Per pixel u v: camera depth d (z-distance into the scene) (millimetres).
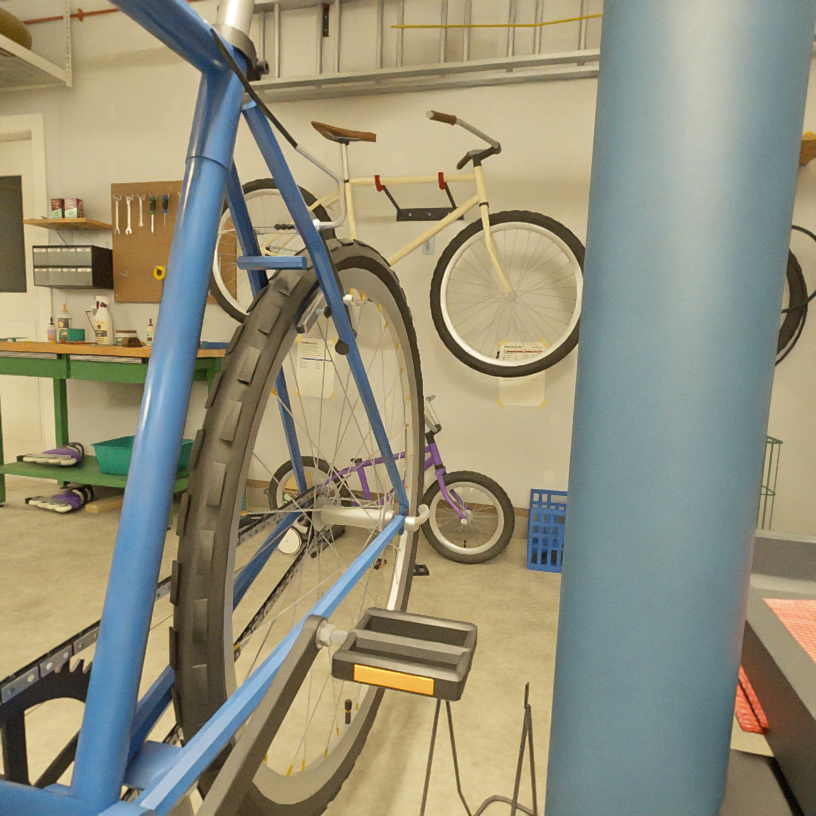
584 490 157
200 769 379
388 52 2691
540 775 1243
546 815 181
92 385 3353
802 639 225
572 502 164
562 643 169
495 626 1897
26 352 2774
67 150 3213
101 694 335
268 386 486
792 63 130
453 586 2200
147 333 3103
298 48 2802
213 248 394
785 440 2444
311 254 507
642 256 139
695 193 132
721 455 139
